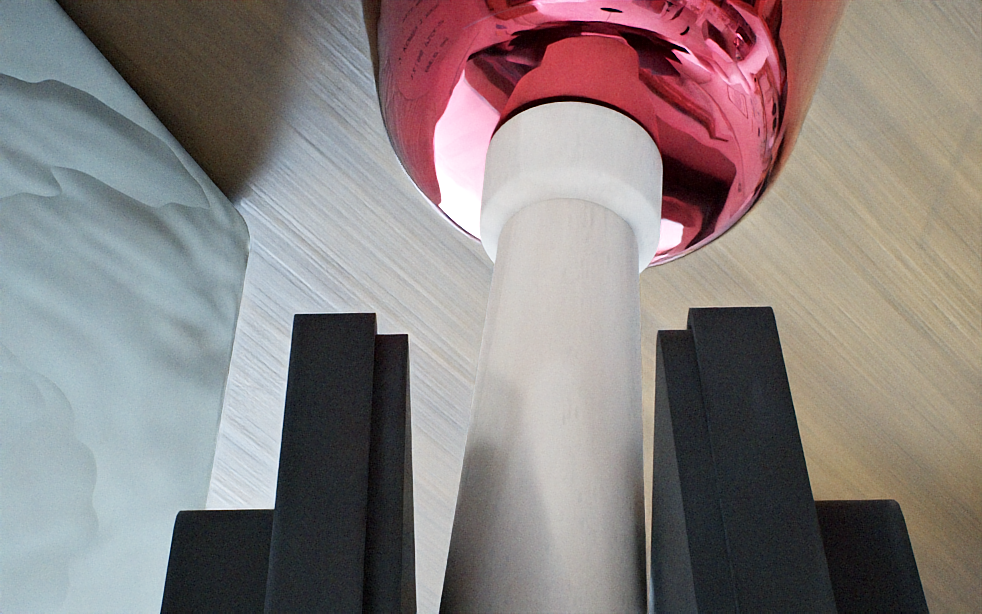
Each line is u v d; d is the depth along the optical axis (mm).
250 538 153
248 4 253
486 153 193
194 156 269
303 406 150
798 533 139
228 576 149
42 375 228
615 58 186
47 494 223
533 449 168
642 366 286
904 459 294
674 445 149
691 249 201
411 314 284
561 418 169
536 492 165
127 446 236
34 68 242
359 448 146
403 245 276
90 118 248
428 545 315
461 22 188
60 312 233
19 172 235
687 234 199
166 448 242
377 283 281
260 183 271
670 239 199
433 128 193
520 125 189
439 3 189
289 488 143
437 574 319
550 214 183
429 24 190
